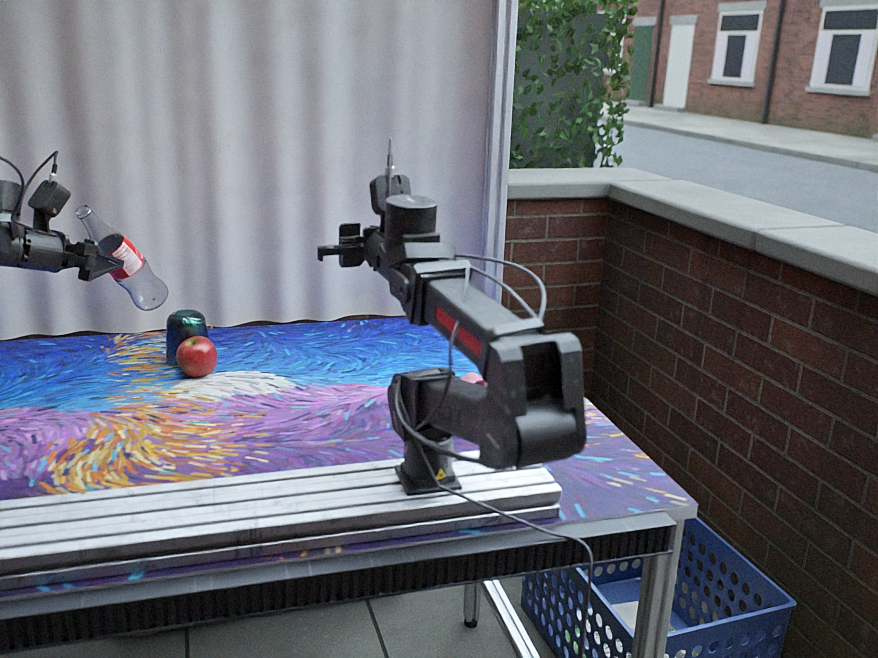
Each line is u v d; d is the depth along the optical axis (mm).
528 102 2709
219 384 1378
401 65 1590
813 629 1782
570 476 1118
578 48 2703
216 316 1647
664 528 1021
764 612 1652
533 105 2676
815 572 1764
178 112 1518
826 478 1713
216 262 1611
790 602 1684
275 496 973
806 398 1753
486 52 1622
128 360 1467
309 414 1278
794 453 1800
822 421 1713
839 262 1605
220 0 1472
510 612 1753
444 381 934
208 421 1243
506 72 1601
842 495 1674
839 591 1700
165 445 1166
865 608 1636
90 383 1365
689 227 2080
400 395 959
